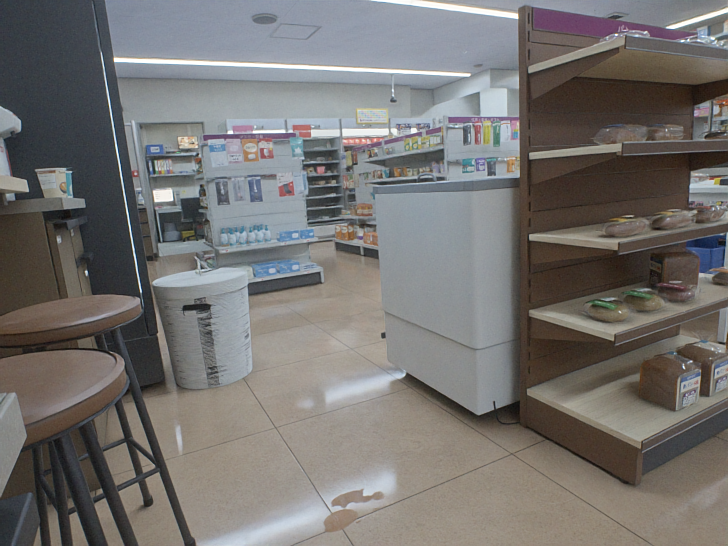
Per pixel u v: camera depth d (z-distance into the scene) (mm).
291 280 4160
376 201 1999
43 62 1781
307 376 2184
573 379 1607
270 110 7665
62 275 1304
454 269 1577
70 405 536
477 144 3889
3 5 1698
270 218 4280
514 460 1421
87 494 588
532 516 1180
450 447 1518
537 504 1222
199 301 2018
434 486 1329
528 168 1420
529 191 1441
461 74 8001
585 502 1214
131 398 2076
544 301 1540
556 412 1460
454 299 1604
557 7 5100
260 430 1717
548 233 1440
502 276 1540
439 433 1607
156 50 5574
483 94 9236
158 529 1230
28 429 499
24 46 1747
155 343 2129
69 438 578
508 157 4067
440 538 1131
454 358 1676
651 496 1215
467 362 1609
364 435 1631
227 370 2144
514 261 1554
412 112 9173
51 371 626
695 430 1381
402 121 7954
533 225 1465
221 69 6663
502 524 1161
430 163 4898
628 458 1249
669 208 1781
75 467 578
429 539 1131
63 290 1310
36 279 1268
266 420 1789
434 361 1799
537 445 1490
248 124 6815
